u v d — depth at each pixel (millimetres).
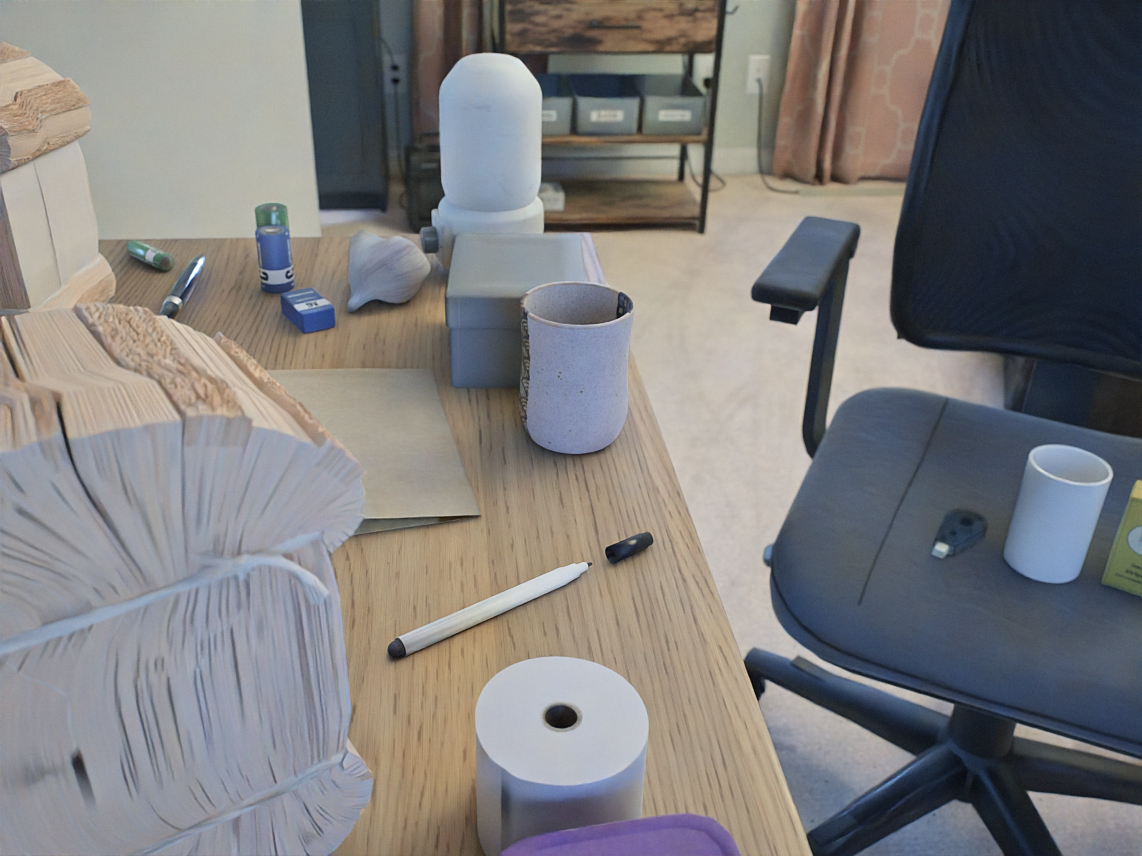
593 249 978
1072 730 965
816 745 1480
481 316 718
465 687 501
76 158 745
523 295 661
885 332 2617
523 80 837
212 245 962
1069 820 1382
